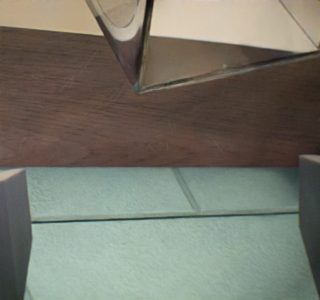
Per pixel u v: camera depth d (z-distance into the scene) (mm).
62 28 373
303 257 1005
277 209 1055
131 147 941
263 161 1060
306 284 971
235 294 913
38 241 858
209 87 918
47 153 895
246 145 1021
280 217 1045
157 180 1005
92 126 891
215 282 915
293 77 960
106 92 862
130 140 932
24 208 107
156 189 992
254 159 1049
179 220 967
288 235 1025
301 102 1000
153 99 897
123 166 961
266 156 1054
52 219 889
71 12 368
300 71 957
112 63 835
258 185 1077
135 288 862
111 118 894
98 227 907
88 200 932
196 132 966
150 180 1000
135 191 975
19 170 107
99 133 904
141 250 907
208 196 1020
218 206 1014
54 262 846
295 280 968
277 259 983
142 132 930
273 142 1038
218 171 1066
